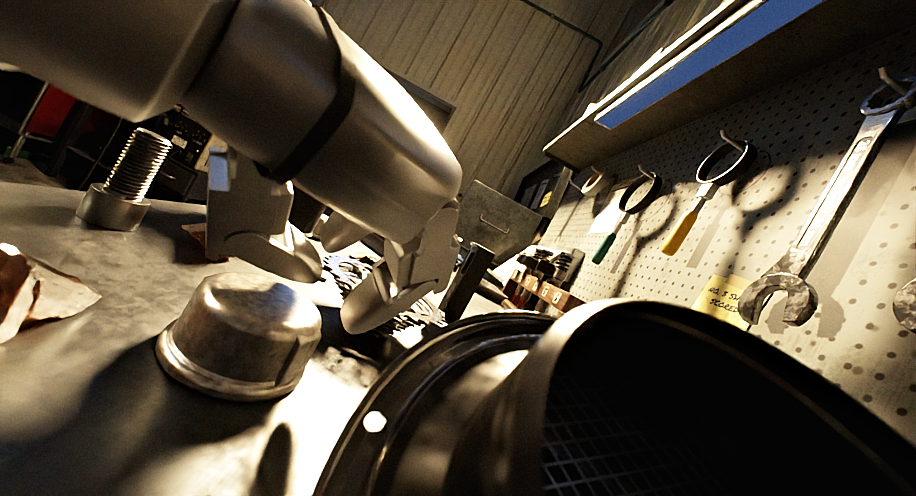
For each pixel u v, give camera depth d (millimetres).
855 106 505
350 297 166
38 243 157
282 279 273
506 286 1100
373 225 107
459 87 2940
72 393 100
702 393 94
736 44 604
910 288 310
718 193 679
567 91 2963
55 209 193
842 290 403
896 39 498
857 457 73
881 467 70
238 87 75
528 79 2944
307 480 113
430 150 103
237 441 113
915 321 295
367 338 250
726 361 86
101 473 85
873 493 71
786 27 574
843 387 358
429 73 2958
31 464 80
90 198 199
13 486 74
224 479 99
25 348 106
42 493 76
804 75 627
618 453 96
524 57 2960
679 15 1609
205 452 104
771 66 652
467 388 92
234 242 124
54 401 95
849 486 74
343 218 190
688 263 657
